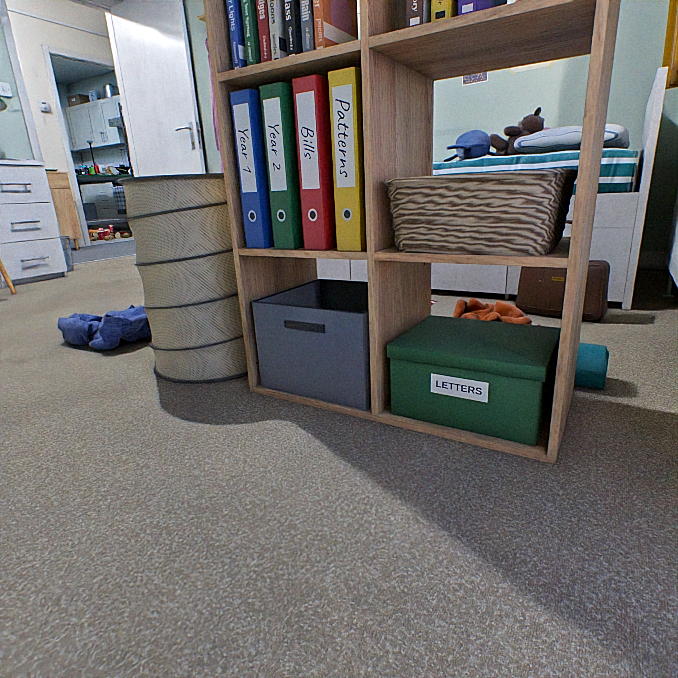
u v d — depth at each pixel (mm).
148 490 764
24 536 671
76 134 8298
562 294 1567
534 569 571
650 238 2375
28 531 681
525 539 620
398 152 882
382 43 726
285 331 1022
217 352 1185
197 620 524
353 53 766
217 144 3533
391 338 961
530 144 1814
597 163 780
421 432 904
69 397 1148
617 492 704
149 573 593
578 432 877
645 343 1329
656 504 674
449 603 530
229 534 655
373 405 946
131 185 1085
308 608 532
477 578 562
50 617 537
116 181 7289
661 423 894
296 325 998
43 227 2903
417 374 890
